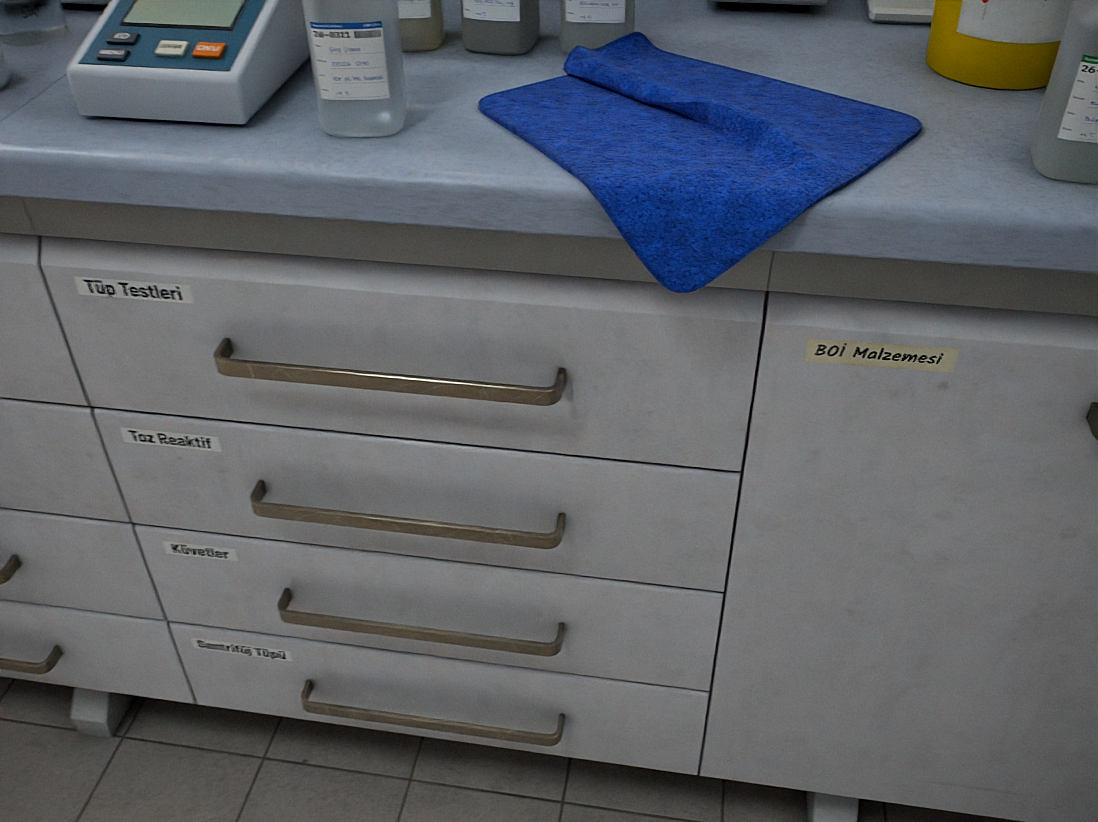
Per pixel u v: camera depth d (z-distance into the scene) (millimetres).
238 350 899
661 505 927
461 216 740
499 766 1366
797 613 982
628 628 1036
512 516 967
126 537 1082
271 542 1050
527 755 1379
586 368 848
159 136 787
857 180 712
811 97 817
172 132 792
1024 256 687
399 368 881
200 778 1359
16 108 833
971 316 771
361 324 859
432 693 1160
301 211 760
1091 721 1006
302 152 761
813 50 910
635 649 1054
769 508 907
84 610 1180
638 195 704
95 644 1213
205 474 1002
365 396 907
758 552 942
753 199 694
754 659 1033
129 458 1007
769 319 792
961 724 1041
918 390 807
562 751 1186
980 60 825
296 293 851
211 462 991
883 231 693
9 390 977
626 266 792
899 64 881
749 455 875
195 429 967
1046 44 808
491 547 998
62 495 1058
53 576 1145
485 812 1316
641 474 908
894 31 945
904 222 687
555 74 874
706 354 819
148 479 1021
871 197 693
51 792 1346
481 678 1128
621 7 873
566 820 1305
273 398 926
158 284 868
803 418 842
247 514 1028
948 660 987
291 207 760
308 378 861
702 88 834
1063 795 1082
